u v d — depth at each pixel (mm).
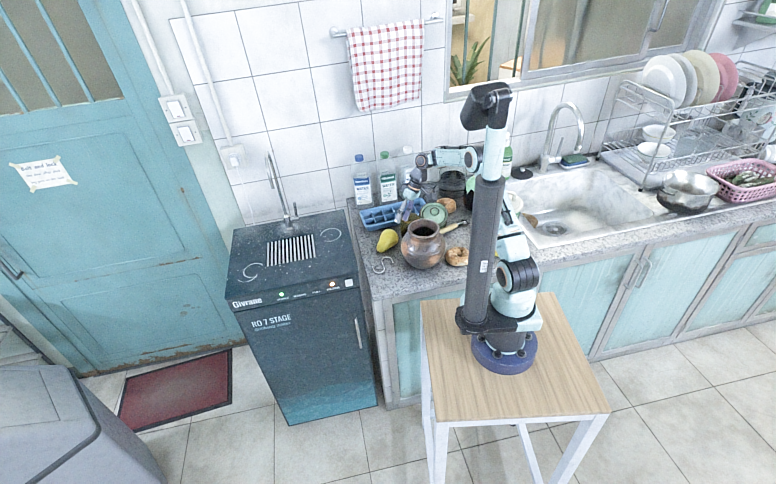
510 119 1642
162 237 1689
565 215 1790
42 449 1126
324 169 1622
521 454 1641
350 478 1629
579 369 1015
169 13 1205
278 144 1518
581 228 1712
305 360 1490
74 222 1571
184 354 2167
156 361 2164
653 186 1546
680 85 1364
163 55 1271
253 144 1499
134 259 1730
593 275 1465
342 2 1267
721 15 1538
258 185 1609
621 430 1677
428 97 1516
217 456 1746
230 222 1702
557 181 1737
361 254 1438
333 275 1248
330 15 1283
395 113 1530
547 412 938
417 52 1332
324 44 1332
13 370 1272
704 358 1893
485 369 1039
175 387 2022
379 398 1887
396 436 1743
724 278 1651
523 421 961
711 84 1388
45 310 1806
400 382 1670
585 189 1784
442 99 1532
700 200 1389
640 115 1754
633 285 1480
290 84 1391
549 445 1658
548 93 1602
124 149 1433
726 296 1746
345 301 1330
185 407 1931
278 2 1241
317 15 1276
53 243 1610
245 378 2036
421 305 1226
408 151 1552
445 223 1503
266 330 1345
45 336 1894
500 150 643
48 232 1576
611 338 1781
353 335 1452
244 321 1298
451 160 1065
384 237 1414
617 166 1679
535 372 1019
